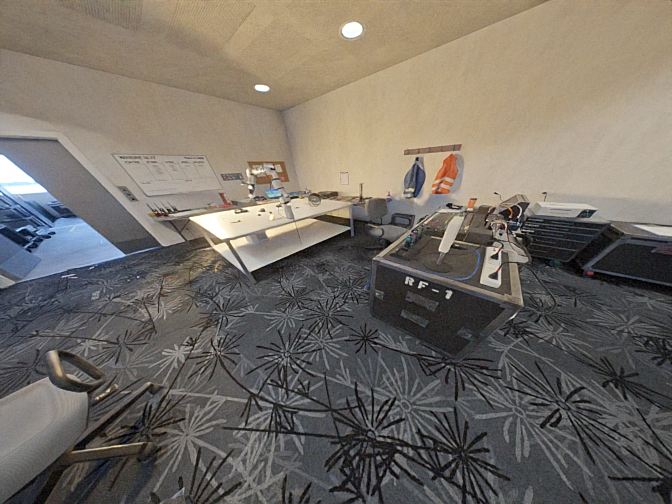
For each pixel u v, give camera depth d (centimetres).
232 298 166.7
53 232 398.0
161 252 276.5
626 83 137.2
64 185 211.3
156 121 243.3
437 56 189.6
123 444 78.2
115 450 70.6
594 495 61.2
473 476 66.0
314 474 68.1
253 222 184.1
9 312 162.3
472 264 82.5
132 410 89.5
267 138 362.2
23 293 189.5
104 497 65.3
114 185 236.5
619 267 153.8
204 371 105.7
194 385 98.9
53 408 59.9
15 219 385.9
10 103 170.7
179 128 262.4
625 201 167.7
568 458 69.0
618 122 148.0
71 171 211.3
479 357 106.2
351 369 103.1
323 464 70.3
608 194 171.5
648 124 140.8
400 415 83.1
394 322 114.3
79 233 398.3
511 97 174.7
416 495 62.8
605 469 66.2
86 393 66.9
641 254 142.3
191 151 281.9
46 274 226.6
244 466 70.8
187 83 234.7
